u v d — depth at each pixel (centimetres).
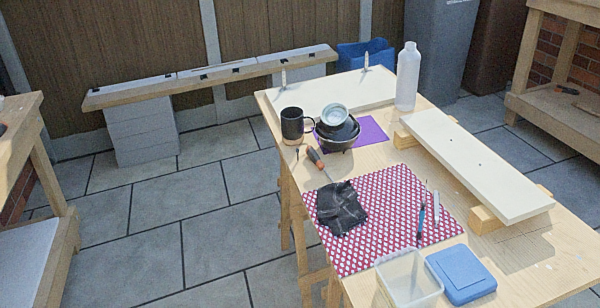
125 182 247.9
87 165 266.3
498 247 90.9
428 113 129.9
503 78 312.4
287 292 174.0
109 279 185.9
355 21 307.8
